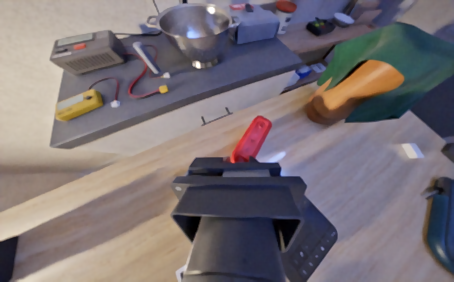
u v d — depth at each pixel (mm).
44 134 423
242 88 297
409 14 884
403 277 163
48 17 219
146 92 222
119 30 289
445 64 104
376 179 224
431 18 809
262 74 275
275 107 277
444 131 965
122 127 208
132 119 203
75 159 635
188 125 336
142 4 269
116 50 223
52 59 187
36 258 140
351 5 543
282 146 237
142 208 175
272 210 53
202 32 260
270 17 288
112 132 206
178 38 172
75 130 180
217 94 264
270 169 81
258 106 274
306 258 140
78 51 198
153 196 183
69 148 187
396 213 200
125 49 272
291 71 334
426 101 991
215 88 242
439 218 186
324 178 217
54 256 142
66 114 176
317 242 144
